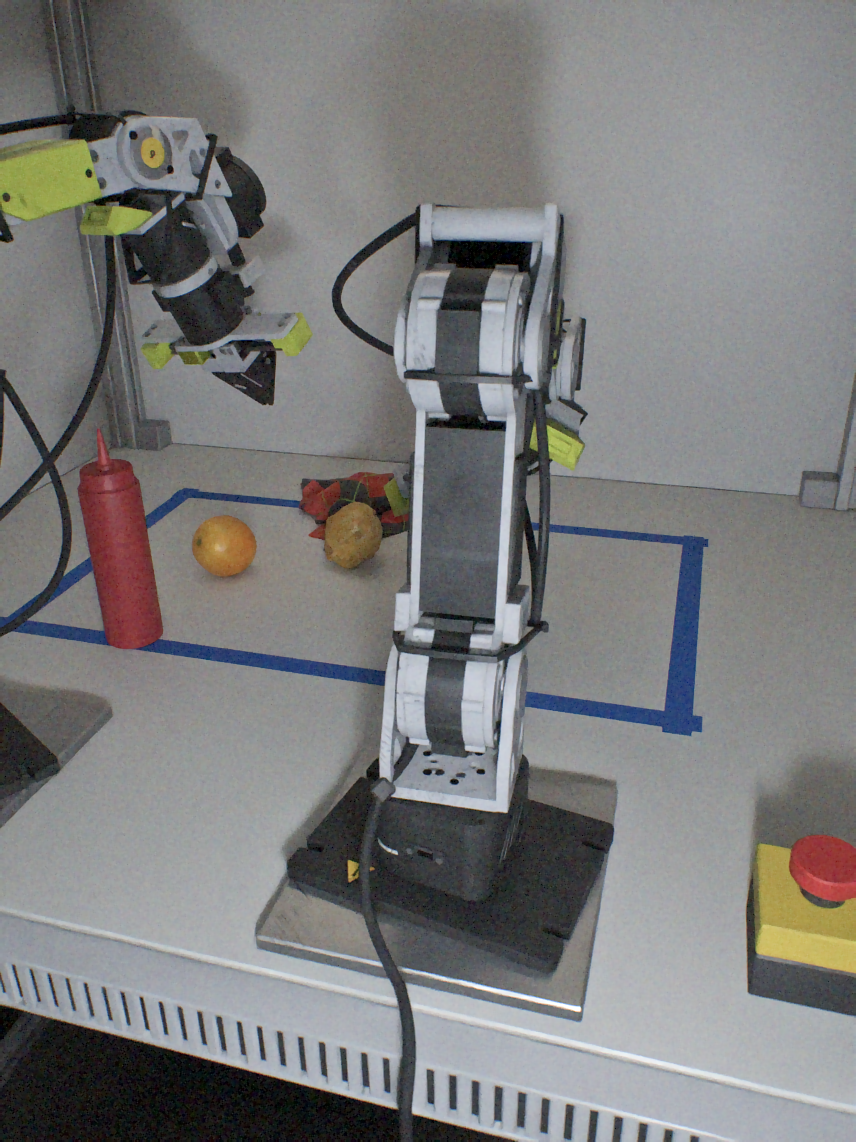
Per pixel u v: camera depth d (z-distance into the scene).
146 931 0.589
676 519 1.158
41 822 0.680
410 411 1.319
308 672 0.856
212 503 1.225
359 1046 0.518
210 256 0.787
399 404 1.320
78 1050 1.543
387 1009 0.539
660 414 1.226
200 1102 1.460
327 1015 0.536
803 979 0.525
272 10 1.150
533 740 0.760
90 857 0.648
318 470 1.331
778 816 0.676
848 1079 0.494
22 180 0.640
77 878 0.630
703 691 0.820
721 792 0.700
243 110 1.210
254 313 0.830
